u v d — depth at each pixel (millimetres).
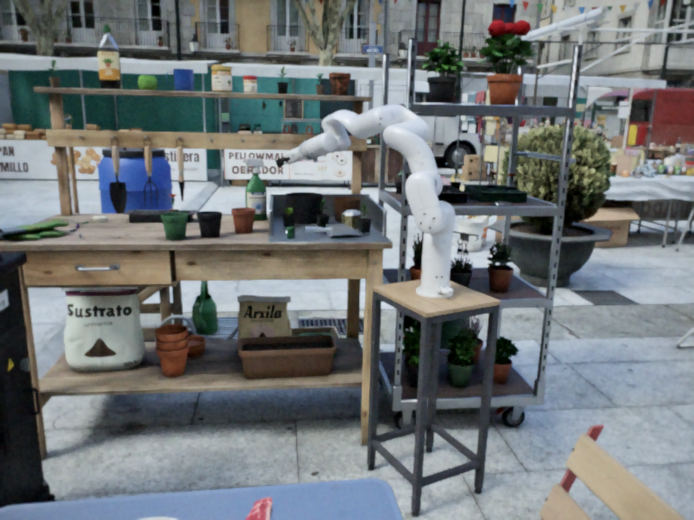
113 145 2470
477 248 5919
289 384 2302
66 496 2001
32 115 12345
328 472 2168
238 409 2622
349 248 2111
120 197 2506
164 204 3109
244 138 2528
